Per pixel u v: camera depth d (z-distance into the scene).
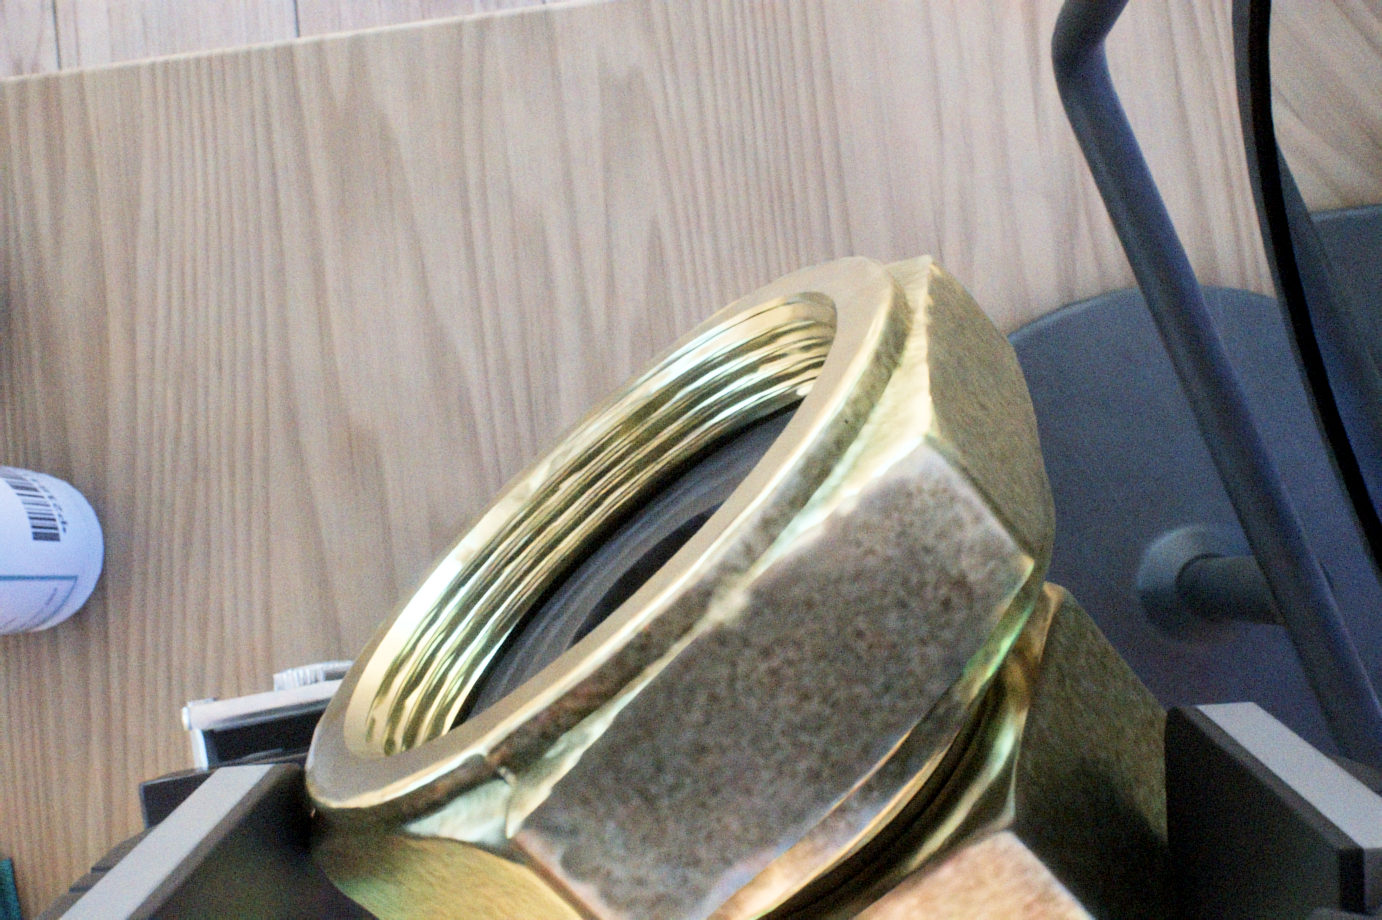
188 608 0.374
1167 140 0.362
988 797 0.119
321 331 0.376
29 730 0.375
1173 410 0.342
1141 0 0.365
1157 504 0.338
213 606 0.374
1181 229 0.360
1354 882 0.094
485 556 0.160
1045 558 0.117
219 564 0.374
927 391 0.108
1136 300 0.348
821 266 0.141
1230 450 0.269
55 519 0.351
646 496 0.165
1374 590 0.335
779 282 0.149
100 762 0.373
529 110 0.376
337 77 0.380
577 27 0.376
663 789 0.102
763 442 0.151
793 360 0.148
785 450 0.106
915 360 0.113
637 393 0.160
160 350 0.379
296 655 0.371
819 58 0.371
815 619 0.102
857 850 0.122
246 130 0.381
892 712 0.105
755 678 0.102
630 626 0.101
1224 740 0.117
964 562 0.104
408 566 0.370
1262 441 0.269
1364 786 0.104
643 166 0.372
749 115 0.371
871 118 0.368
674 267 0.370
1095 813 0.126
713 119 0.372
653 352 0.369
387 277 0.376
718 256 0.369
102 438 0.379
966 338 0.127
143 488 0.377
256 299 0.378
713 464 0.157
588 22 0.376
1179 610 0.326
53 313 0.382
